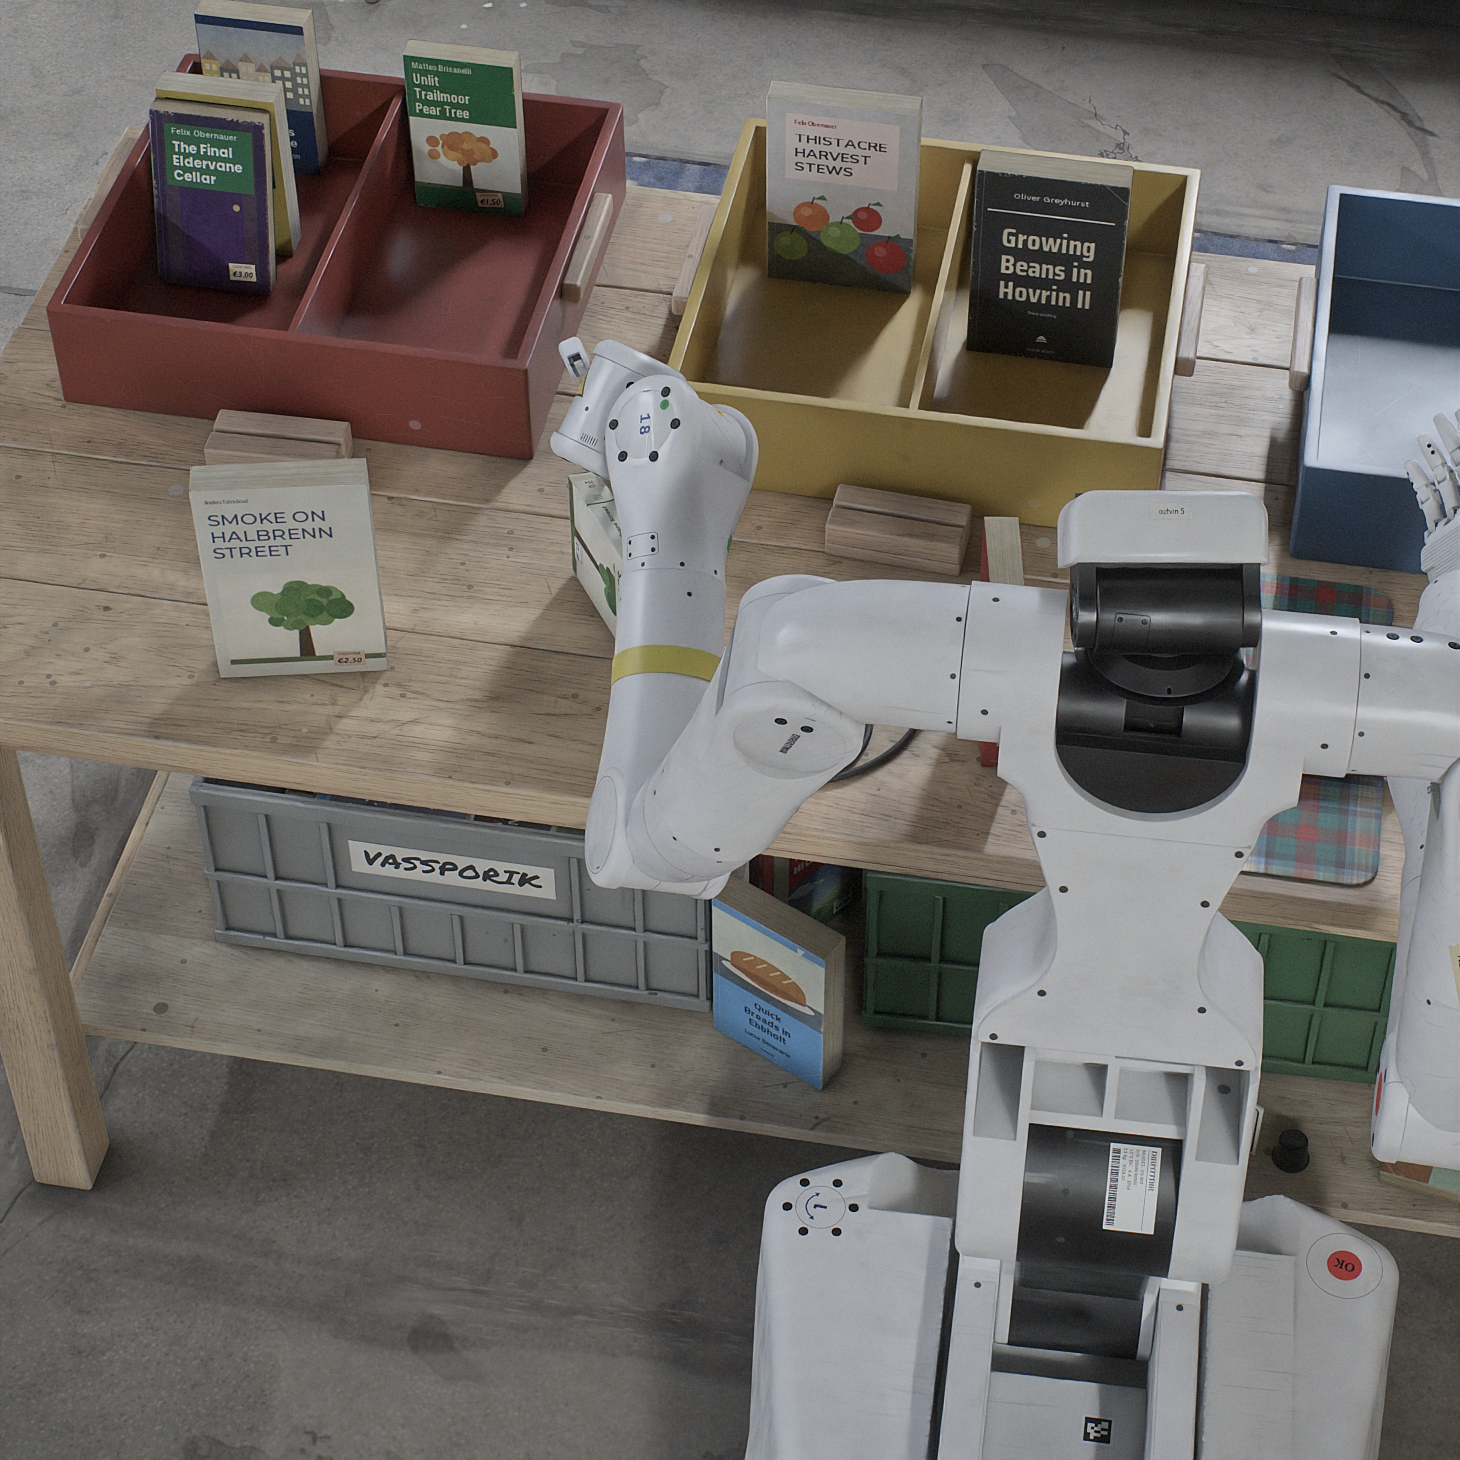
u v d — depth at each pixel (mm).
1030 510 2793
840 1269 2686
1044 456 2747
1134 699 1983
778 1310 2661
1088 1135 2228
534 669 2665
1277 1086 3056
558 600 2725
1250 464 2870
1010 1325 2627
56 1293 3087
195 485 2510
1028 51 4636
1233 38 4671
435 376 2800
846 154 2918
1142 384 2931
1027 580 2755
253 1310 3078
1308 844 2539
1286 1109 3036
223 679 2649
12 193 4342
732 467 2386
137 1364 3032
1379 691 1978
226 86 2934
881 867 2664
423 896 3049
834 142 2911
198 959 3140
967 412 2898
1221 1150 2195
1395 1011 2166
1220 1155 2192
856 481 2803
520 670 2664
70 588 2723
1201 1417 2607
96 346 2842
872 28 4670
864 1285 2675
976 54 4627
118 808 3540
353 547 2560
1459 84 4599
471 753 2594
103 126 4456
